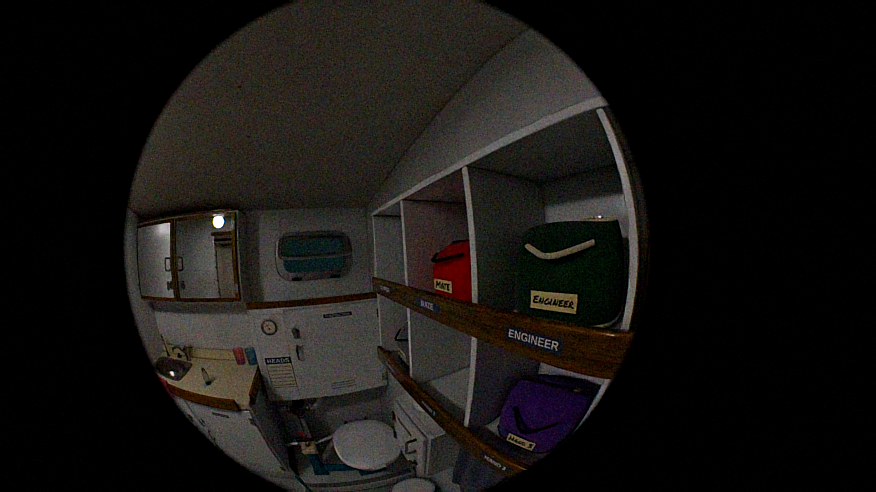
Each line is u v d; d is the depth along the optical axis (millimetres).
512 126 385
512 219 307
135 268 656
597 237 156
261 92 425
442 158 643
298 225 1290
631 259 88
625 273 186
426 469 480
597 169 225
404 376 476
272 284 1218
